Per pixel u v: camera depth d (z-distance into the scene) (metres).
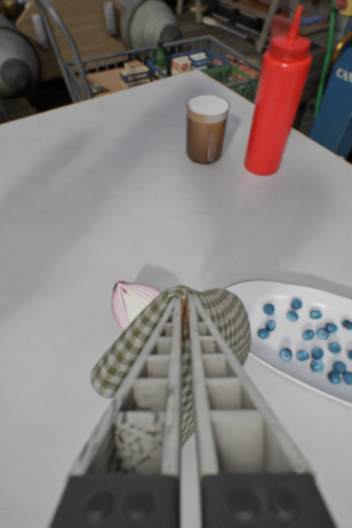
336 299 0.439
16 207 0.598
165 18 1.949
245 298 0.453
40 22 1.823
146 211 0.590
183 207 0.596
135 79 1.549
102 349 0.429
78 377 0.407
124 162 0.681
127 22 2.021
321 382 0.382
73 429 0.371
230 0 3.187
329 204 0.599
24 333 0.444
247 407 0.081
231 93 0.866
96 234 0.556
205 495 0.053
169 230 0.561
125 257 0.525
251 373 0.409
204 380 0.086
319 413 0.380
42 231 0.561
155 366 0.100
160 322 0.132
